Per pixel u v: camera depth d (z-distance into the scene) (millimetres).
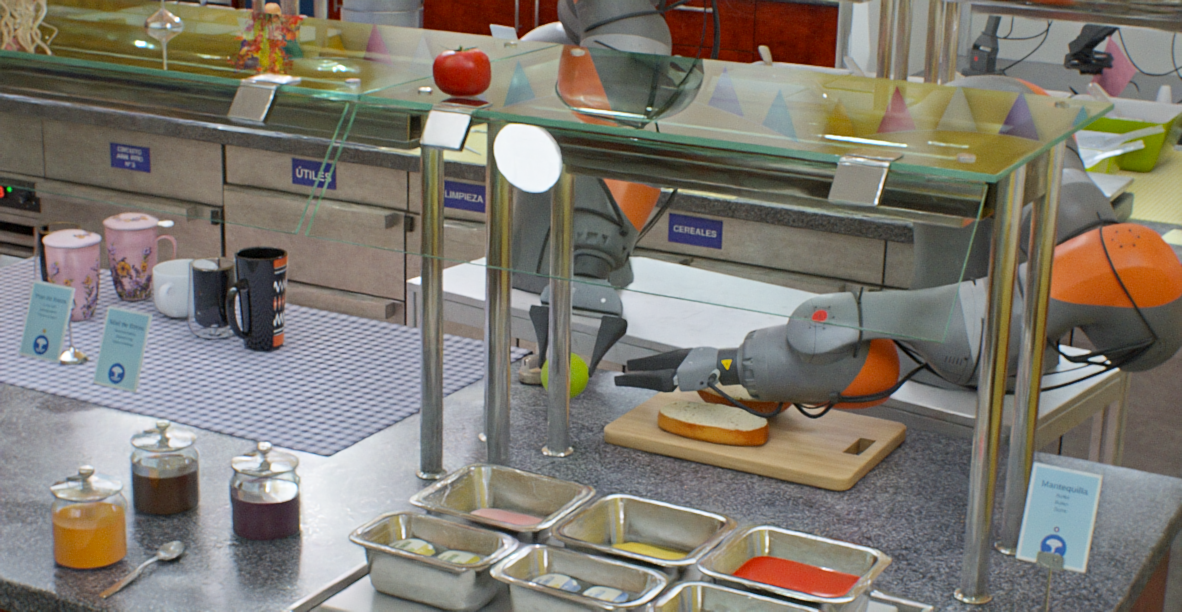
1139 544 2359
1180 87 6437
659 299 3256
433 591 2052
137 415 2711
